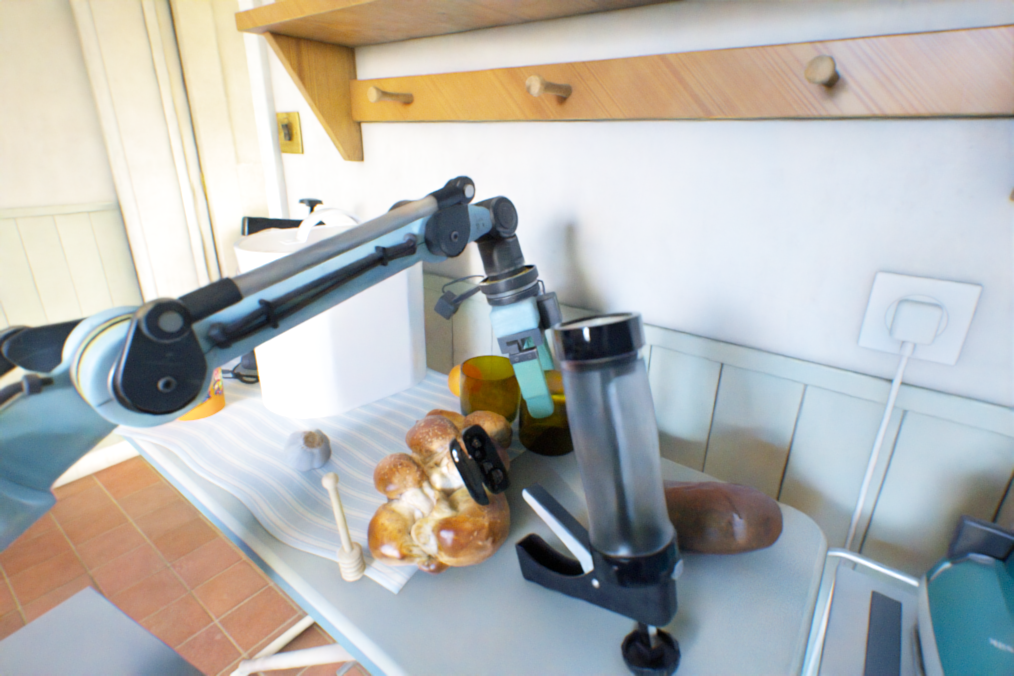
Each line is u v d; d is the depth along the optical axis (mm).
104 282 1857
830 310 560
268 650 1259
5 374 312
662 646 360
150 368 290
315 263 342
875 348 536
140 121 1697
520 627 392
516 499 532
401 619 397
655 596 335
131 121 1678
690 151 605
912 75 454
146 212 1768
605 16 623
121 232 1865
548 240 761
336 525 490
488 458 456
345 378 680
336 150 1009
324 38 820
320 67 856
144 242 1788
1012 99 421
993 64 422
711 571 447
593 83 634
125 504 1787
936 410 516
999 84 423
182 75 1768
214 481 548
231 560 1561
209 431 642
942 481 534
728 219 599
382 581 429
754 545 440
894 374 540
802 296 573
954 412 508
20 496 275
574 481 562
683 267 647
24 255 1668
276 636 1326
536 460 598
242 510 509
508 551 464
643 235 668
